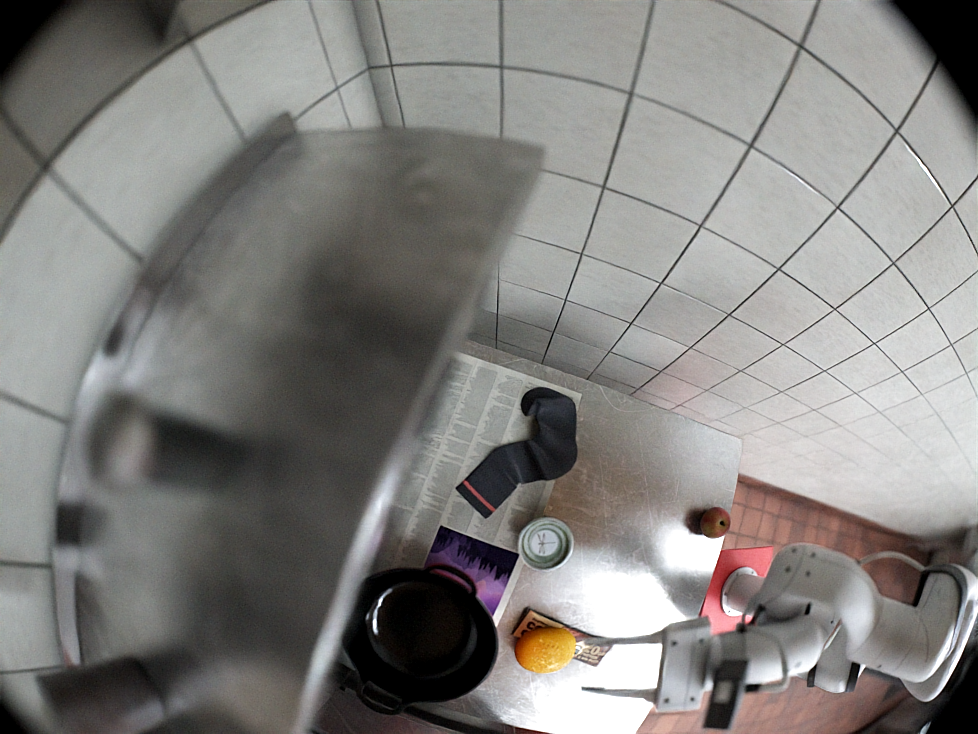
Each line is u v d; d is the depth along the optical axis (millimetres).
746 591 456
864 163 118
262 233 195
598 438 581
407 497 564
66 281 101
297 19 154
